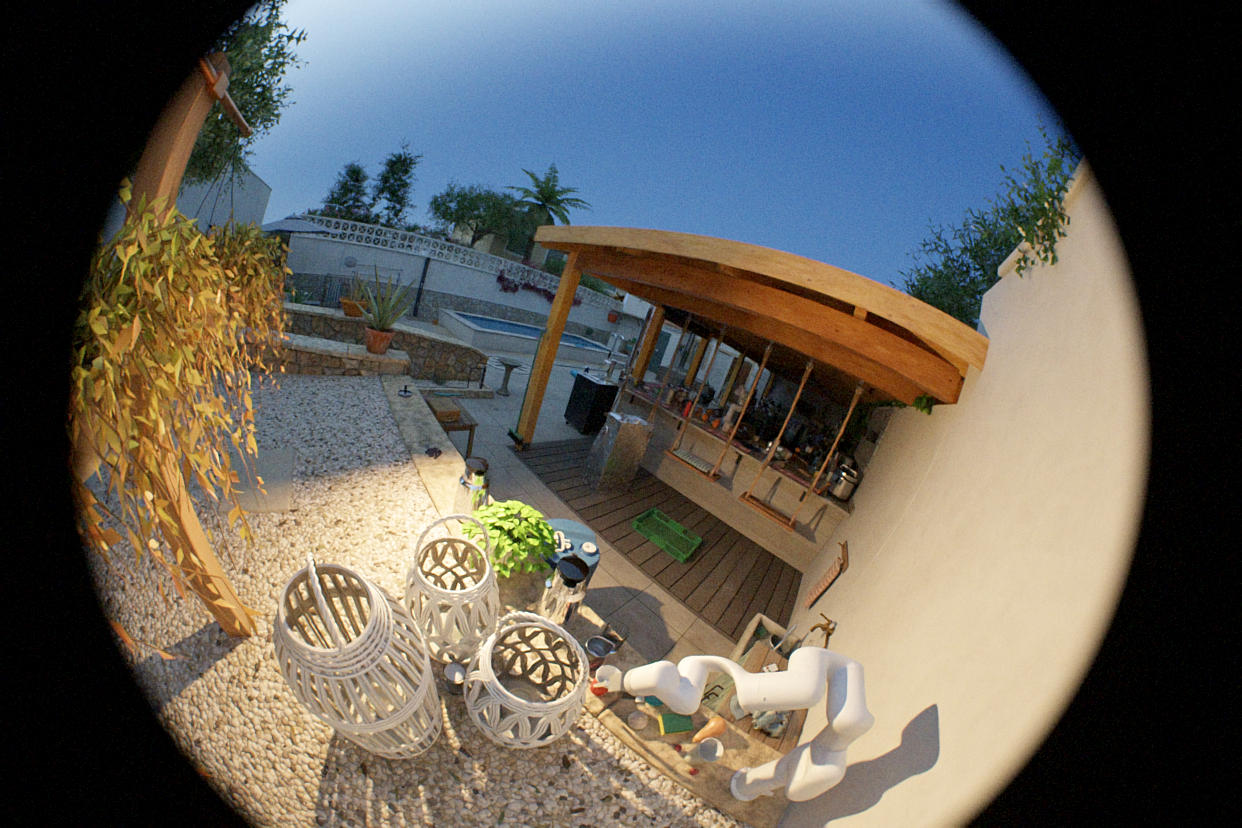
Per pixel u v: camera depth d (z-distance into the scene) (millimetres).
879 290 1046
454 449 1699
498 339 7915
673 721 613
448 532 1148
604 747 534
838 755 244
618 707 659
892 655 534
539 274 11931
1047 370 238
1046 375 244
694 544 2804
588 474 3243
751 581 2457
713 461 3494
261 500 697
